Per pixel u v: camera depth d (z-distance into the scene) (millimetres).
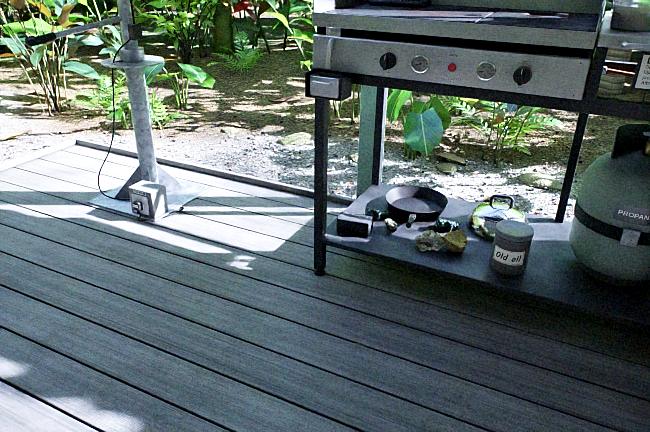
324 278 1916
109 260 2016
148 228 2232
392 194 2133
